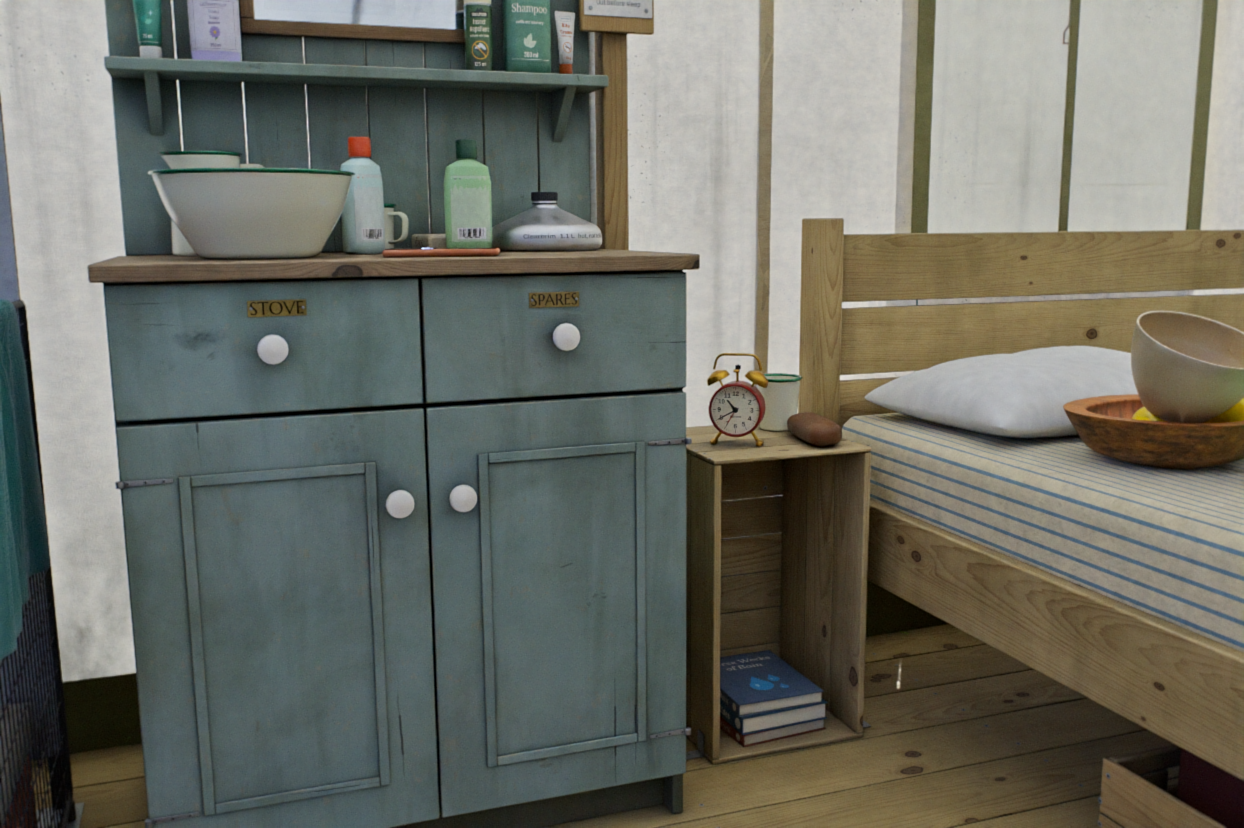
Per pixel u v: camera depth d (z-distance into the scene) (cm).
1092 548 152.9
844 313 216.1
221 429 139.9
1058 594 155.2
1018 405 182.0
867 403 221.0
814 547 207.6
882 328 219.5
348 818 153.4
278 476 142.8
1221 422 164.4
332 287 141.8
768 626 222.1
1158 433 158.6
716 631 184.8
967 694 216.1
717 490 180.8
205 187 138.6
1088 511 153.6
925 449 189.6
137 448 137.0
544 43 183.1
